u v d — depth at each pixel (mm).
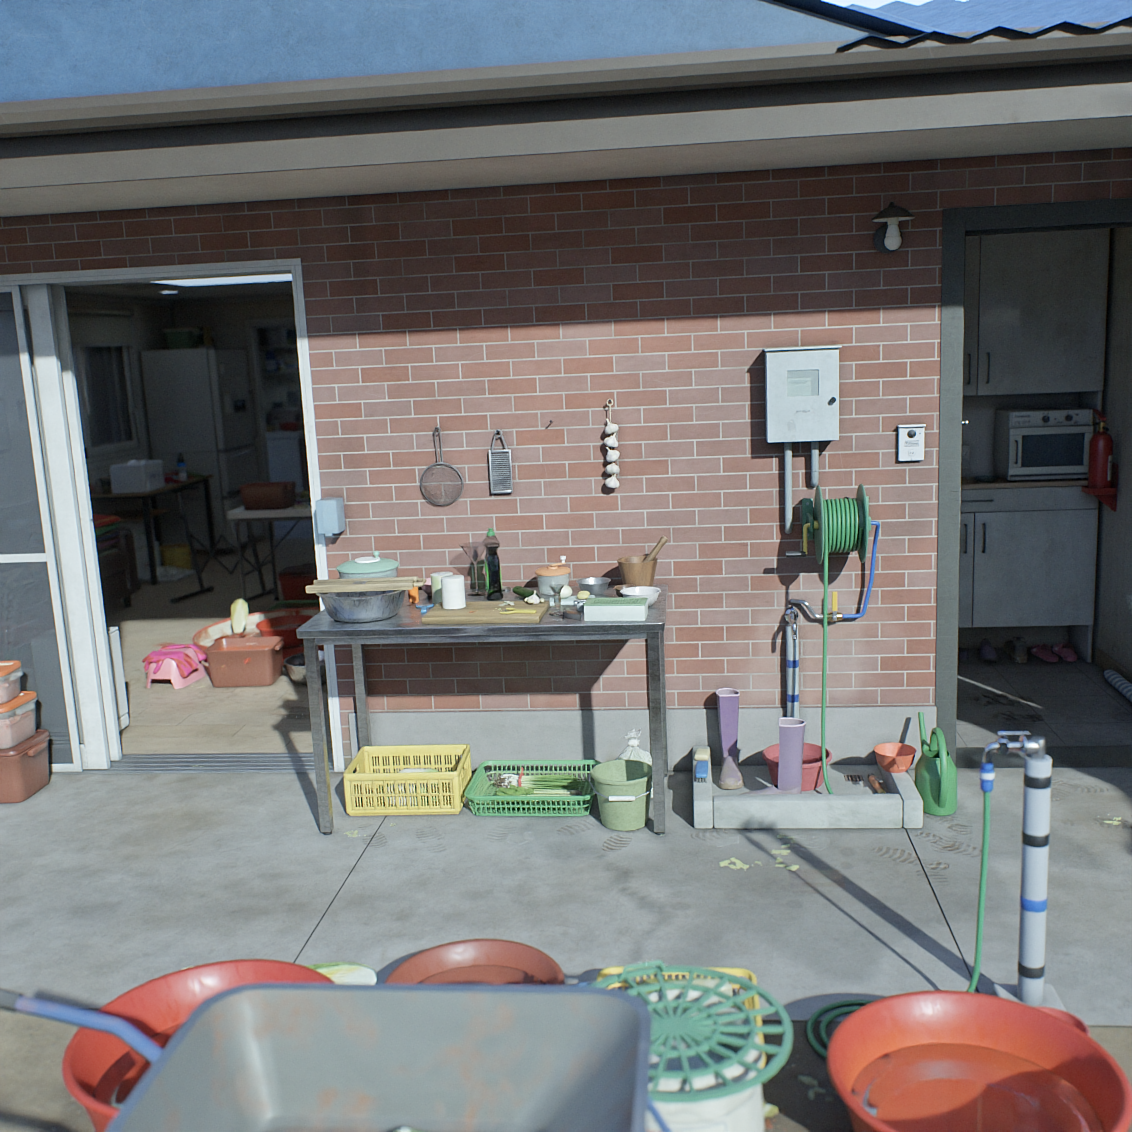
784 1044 2304
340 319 4592
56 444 4849
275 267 4579
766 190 4337
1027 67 3412
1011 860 3859
